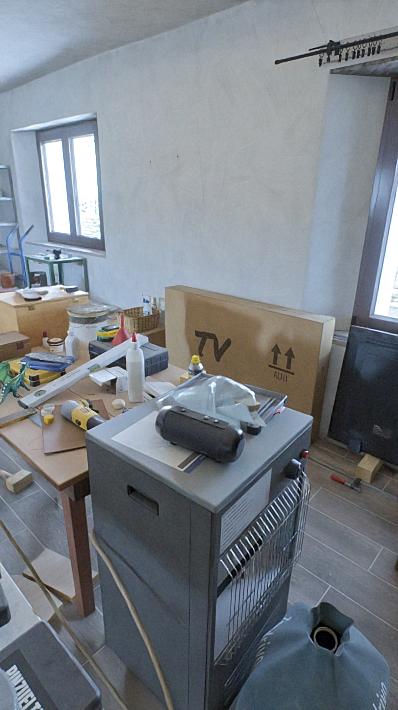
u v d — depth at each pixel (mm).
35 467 1141
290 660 977
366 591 1571
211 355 2837
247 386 1241
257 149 2385
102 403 1472
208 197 2720
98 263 3816
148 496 907
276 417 1101
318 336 2223
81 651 1276
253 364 2595
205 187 2716
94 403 1468
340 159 2166
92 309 1993
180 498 835
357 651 1009
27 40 2849
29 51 3072
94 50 3017
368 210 2288
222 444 856
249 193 2494
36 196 4560
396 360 2074
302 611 1129
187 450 945
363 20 1850
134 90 2935
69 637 1381
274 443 982
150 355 1703
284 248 2426
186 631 967
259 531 1208
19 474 2095
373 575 1640
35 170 4463
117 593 1150
